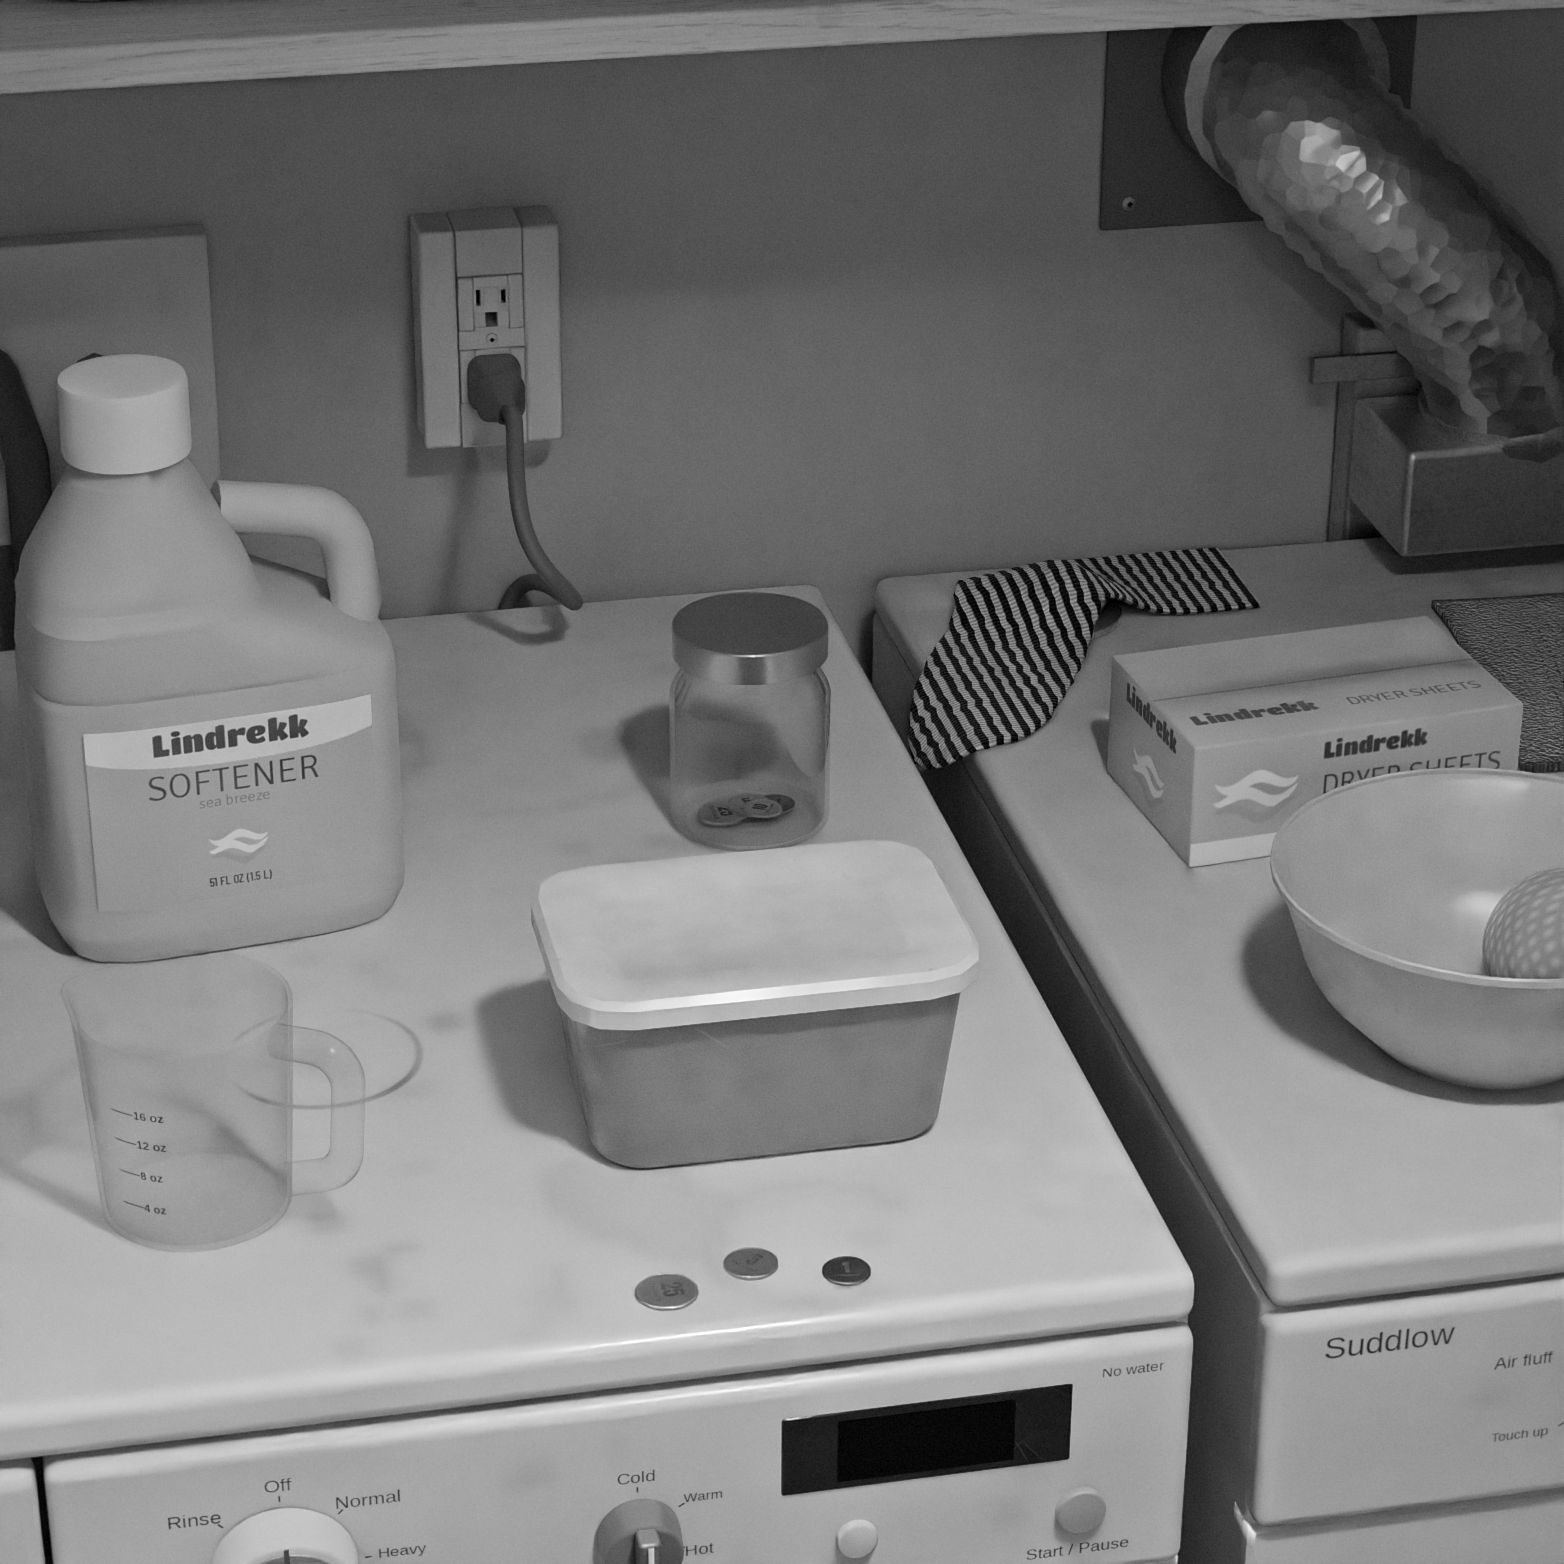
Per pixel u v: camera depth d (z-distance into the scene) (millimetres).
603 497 2068
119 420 1612
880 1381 1476
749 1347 1458
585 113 1973
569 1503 1470
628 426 2053
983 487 2113
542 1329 1452
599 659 1987
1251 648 1854
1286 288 2098
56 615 1630
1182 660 1842
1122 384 2103
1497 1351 1532
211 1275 1484
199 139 1937
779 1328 1459
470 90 1955
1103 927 1734
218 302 1976
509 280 1964
